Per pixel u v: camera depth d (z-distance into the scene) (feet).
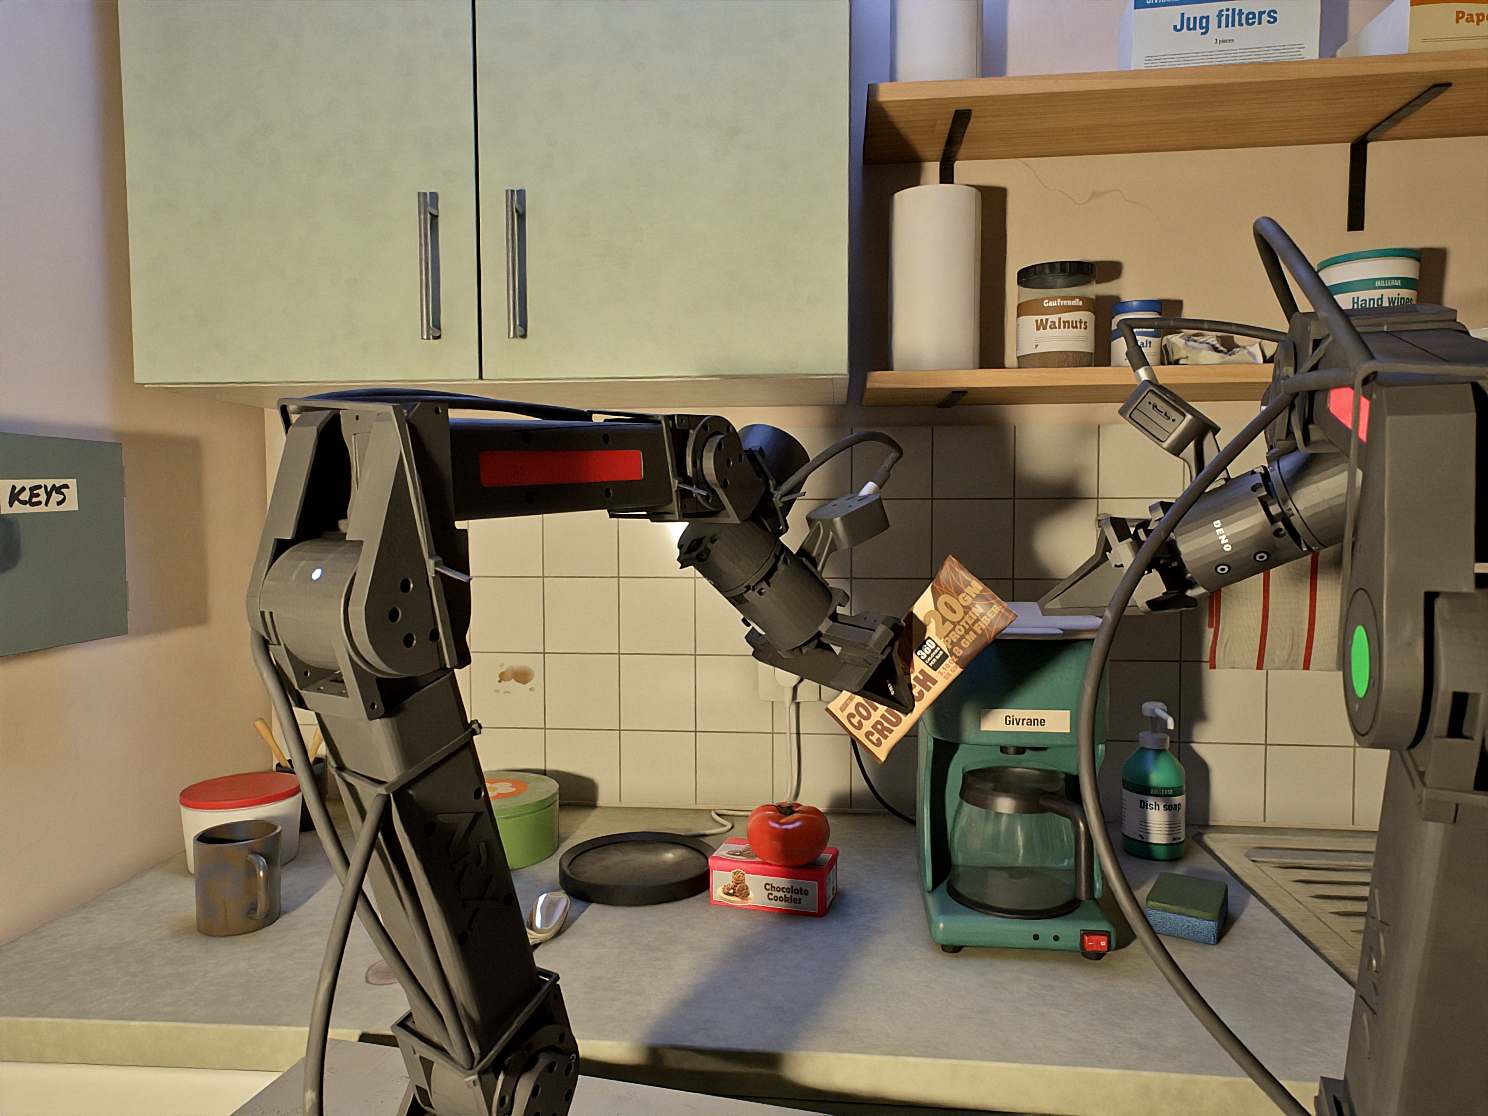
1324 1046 2.615
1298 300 4.299
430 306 3.605
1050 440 4.399
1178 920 3.243
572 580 4.645
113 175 3.810
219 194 3.664
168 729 4.113
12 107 3.359
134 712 3.916
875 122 3.957
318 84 3.608
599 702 4.659
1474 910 1.089
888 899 3.560
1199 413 2.043
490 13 3.534
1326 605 4.117
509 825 3.841
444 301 3.599
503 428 1.612
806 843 3.354
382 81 3.584
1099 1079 2.499
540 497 1.681
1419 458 1.004
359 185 3.610
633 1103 2.229
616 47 3.495
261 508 4.760
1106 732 3.110
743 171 3.471
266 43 3.620
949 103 3.778
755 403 4.391
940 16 3.871
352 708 1.423
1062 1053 2.569
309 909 3.499
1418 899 1.111
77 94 3.639
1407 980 1.156
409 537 1.399
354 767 1.505
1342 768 4.342
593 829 4.338
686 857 3.837
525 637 4.680
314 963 3.087
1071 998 2.853
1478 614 0.993
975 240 3.941
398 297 3.615
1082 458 4.389
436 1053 1.609
